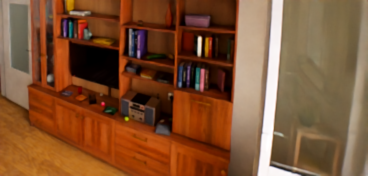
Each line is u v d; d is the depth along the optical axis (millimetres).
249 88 1917
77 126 2485
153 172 2006
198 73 1908
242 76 1943
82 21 2665
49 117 2733
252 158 1923
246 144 1946
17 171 2199
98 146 2348
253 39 1885
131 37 2226
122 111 2251
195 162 1803
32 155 2433
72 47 2831
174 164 1894
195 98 1850
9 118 3131
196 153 1788
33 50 2945
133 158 2069
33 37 2933
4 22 3586
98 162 2358
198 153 1779
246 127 1941
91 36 2634
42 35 2826
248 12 1895
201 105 1826
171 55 2134
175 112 1949
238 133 1978
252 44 1890
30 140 2683
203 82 1886
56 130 2679
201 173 1780
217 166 1703
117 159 2216
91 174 2194
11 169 2220
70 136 2561
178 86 1976
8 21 3514
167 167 1930
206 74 1901
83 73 2758
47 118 2754
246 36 1912
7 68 3617
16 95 3514
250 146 1929
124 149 2163
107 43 2380
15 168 2236
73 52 2827
